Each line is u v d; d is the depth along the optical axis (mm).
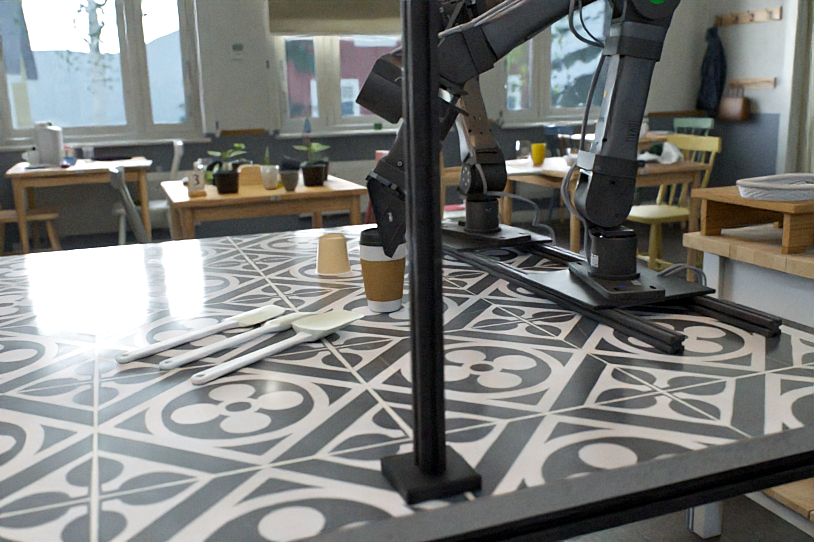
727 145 7095
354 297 1152
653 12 975
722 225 1898
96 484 612
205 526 548
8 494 601
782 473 698
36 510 576
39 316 1097
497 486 592
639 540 2027
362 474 617
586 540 2033
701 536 2029
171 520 557
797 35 6263
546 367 841
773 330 917
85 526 552
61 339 988
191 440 686
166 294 1201
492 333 964
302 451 659
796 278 1673
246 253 1497
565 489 602
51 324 1056
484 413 726
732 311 966
